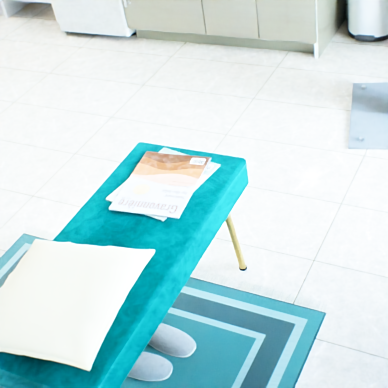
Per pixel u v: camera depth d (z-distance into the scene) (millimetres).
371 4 3143
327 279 2084
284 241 2247
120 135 2931
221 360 1893
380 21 3194
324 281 2079
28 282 1500
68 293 1451
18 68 3625
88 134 2977
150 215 1758
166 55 3485
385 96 2842
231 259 2217
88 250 1568
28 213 2581
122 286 1472
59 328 1377
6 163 2887
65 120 3105
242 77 3180
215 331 1979
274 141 2720
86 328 1371
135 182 1876
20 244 2432
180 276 1634
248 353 1899
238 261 2145
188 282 2155
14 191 2712
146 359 1884
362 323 1929
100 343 1365
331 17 3279
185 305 2078
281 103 2944
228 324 1993
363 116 2746
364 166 2504
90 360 1329
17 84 3474
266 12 3158
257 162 2624
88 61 3565
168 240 1675
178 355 1919
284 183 2494
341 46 3280
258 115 2894
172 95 3143
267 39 3251
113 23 3623
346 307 1984
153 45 3603
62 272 1509
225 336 1959
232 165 1890
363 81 2988
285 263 2165
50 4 4314
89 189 2646
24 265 1565
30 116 3184
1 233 2507
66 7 3703
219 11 3273
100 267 1503
